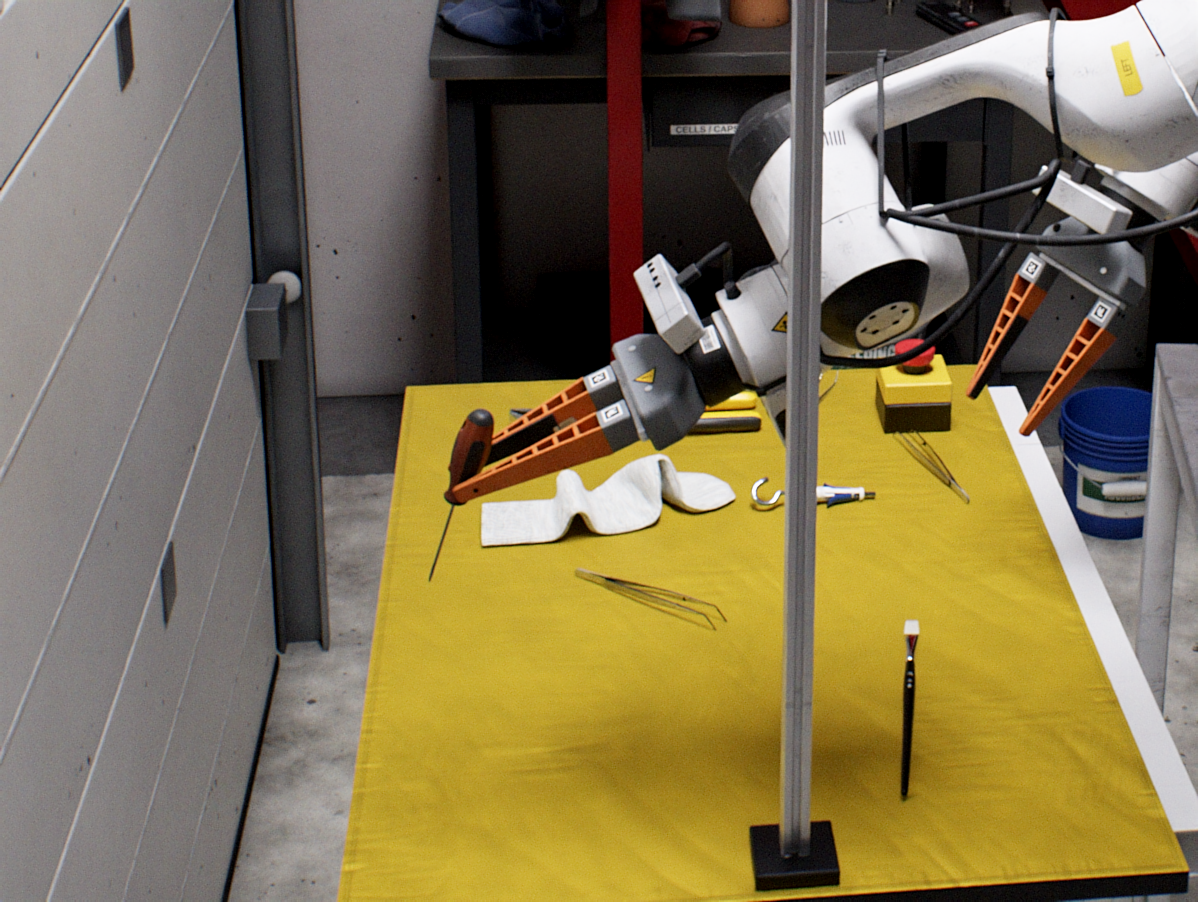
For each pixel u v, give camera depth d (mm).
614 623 1943
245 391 3110
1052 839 1684
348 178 4105
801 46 1436
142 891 2368
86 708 2107
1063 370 1945
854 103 1605
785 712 1598
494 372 3933
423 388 2359
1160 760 1786
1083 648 1928
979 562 2057
